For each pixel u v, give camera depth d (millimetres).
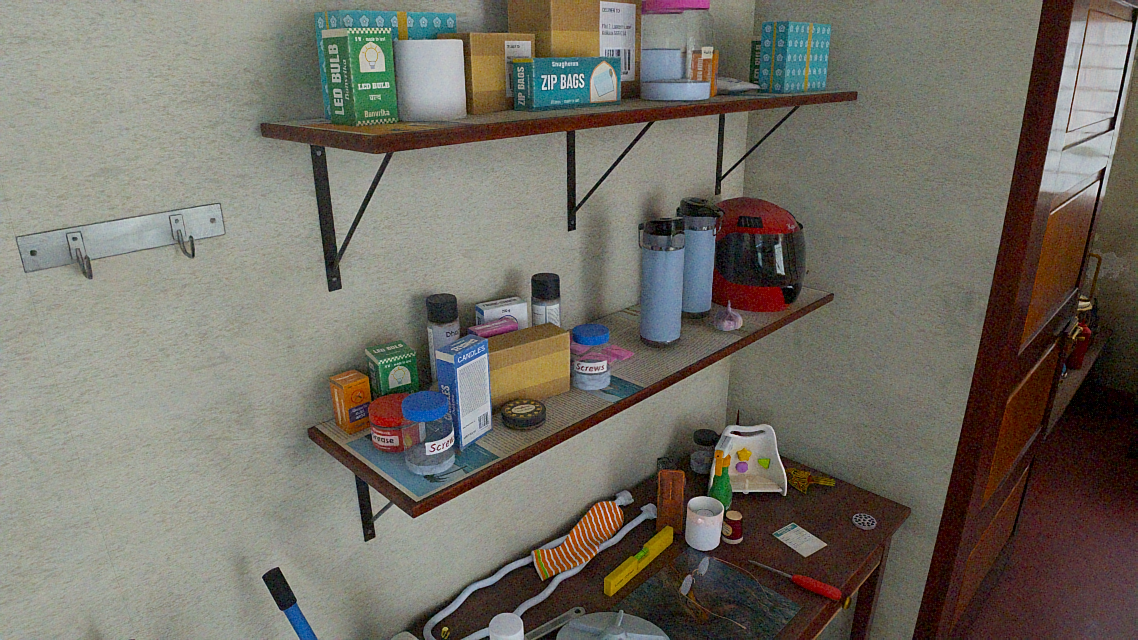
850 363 1769
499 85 1035
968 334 1545
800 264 1797
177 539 1009
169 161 883
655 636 1290
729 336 1457
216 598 1075
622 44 1236
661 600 1429
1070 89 1432
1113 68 1783
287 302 1045
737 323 1463
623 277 1594
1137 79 3314
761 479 1803
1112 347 3693
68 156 802
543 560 1536
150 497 967
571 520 1681
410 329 1216
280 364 1061
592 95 1099
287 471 1113
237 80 917
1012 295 1459
